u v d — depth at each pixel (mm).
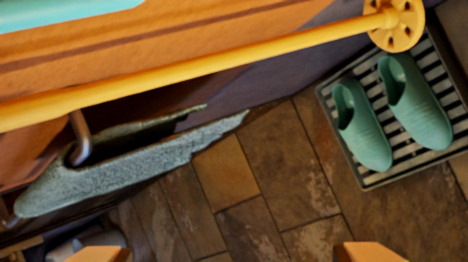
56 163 981
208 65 804
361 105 1694
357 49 1677
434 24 1516
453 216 1652
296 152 2088
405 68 1535
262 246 2410
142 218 3215
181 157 1335
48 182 1042
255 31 1045
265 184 2280
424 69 1570
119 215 3441
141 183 3098
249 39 1081
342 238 2029
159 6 745
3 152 1134
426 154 1612
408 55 1556
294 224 2209
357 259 101
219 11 860
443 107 1558
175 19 815
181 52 981
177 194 2838
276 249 2342
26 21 437
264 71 1427
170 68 777
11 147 1123
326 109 1853
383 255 103
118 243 3443
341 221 2007
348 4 1135
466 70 1499
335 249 111
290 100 2037
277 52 868
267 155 2221
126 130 1030
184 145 1193
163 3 741
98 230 3684
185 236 2896
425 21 1502
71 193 1142
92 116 1151
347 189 1944
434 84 1570
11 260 3197
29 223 2785
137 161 1078
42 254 3849
